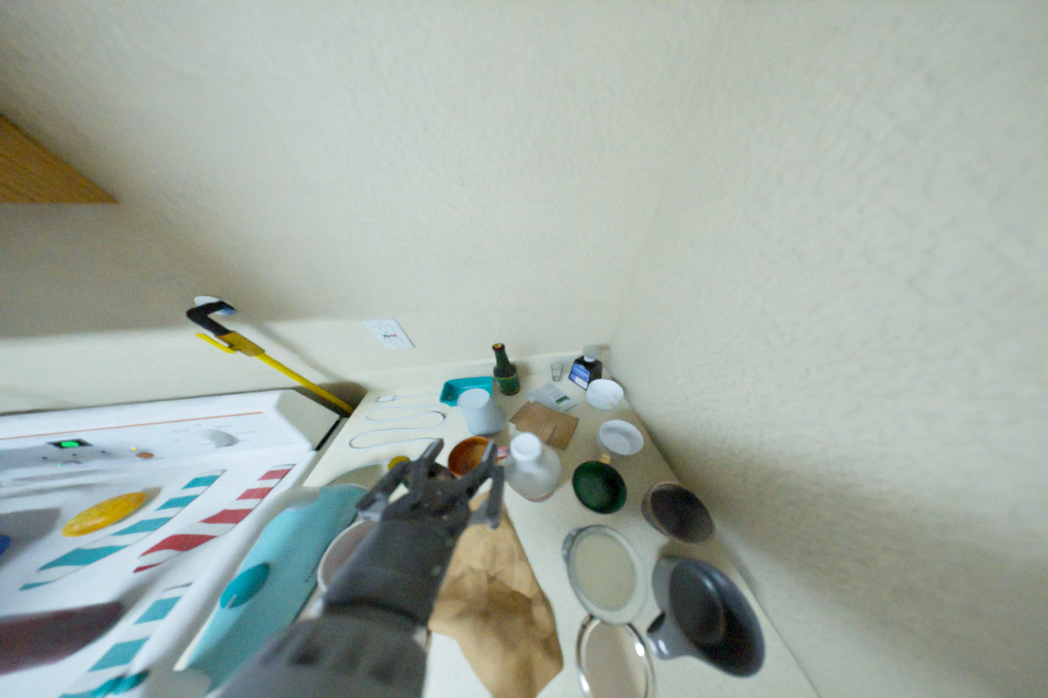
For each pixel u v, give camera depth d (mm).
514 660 236
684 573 302
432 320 485
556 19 217
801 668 243
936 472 142
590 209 351
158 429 410
